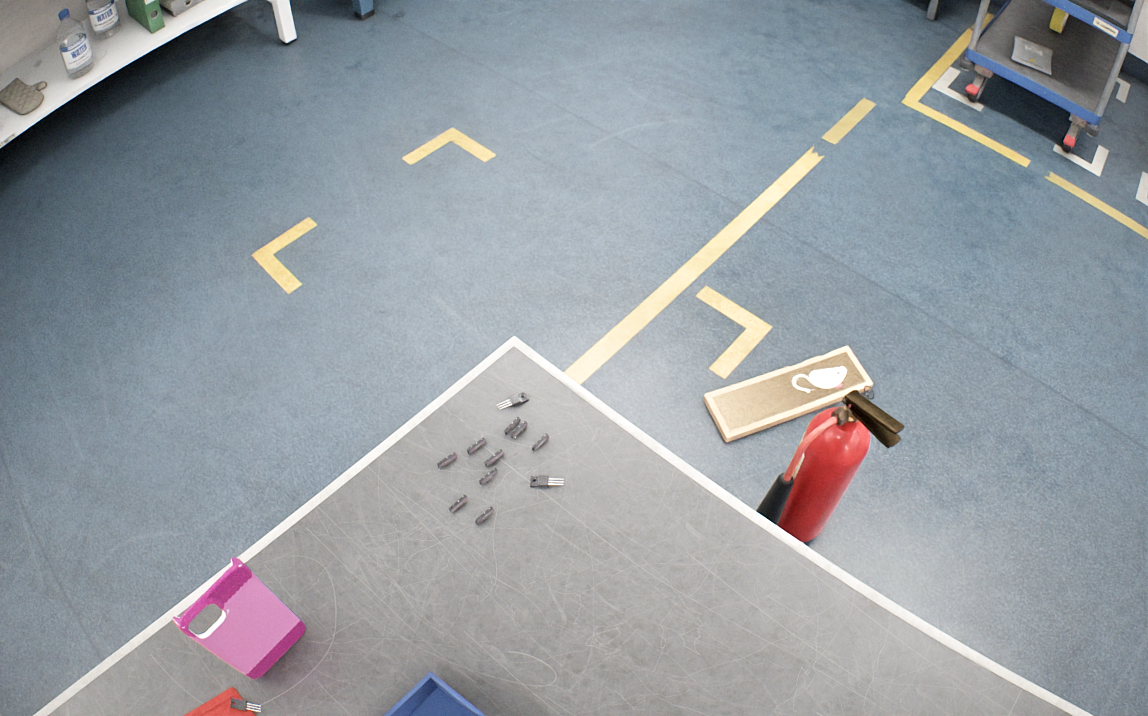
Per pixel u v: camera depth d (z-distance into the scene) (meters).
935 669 0.528
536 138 2.379
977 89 2.493
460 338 1.831
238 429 1.611
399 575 0.593
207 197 2.161
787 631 0.565
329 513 0.629
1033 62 2.451
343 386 1.717
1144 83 2.830
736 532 0.632
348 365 1.760
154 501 1.449
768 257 2.044
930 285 1.981
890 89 2.638
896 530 1.483
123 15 2.577
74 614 1.199
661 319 1.889
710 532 0.633
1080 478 1.537
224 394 1.676
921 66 2.763
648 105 2.515
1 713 1.002
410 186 2.212
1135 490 1.492
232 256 1.994
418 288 1.939
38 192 2.163
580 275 1.985
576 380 1.755
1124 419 1.646
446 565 0.603
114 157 2.295
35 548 1.290
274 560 0.590
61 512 1.377
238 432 1.606
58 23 2.521
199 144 2.343
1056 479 1.542
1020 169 2.348
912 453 1.618
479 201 2.173
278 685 0.506
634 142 2.376
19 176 2.223
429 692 0.509
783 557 0.614
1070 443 1.610
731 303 1.928
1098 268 2.030
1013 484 1.544
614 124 2.438
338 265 1.985
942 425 1.668
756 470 1.596
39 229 2.037
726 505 0.651
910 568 1.417
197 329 1.808
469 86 2.574
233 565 0.444
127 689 0.469
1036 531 1.451
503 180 2.238
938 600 1.358
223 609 0.439
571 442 0.695
